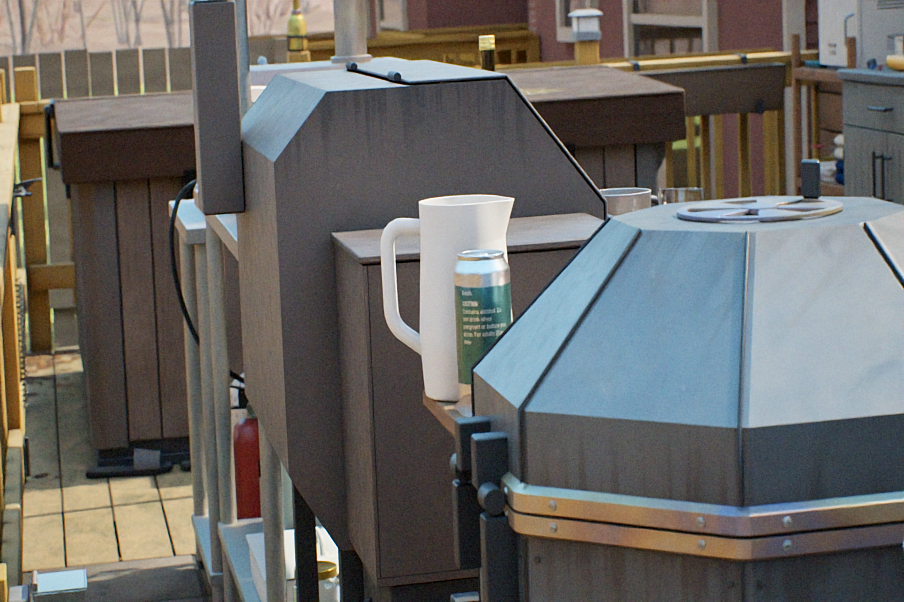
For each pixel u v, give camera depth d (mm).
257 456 5230
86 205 6977
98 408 7045
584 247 2174
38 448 7474
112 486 6842
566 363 2002
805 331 1935
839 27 8715
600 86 7457
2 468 5192
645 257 2034
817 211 2075
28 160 9382
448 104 3145
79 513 6516
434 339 2637
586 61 9793
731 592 1890
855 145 8295
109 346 7015
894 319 1952
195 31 3535
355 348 2970
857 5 8523
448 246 2618
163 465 6987
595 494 1957
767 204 2128
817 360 1918
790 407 1886
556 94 7269
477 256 2535
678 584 1919
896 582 1908
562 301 2110
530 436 1991
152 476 6949
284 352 3136
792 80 9148
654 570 1932
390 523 2896
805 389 1899
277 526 4039
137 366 7041
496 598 2039
